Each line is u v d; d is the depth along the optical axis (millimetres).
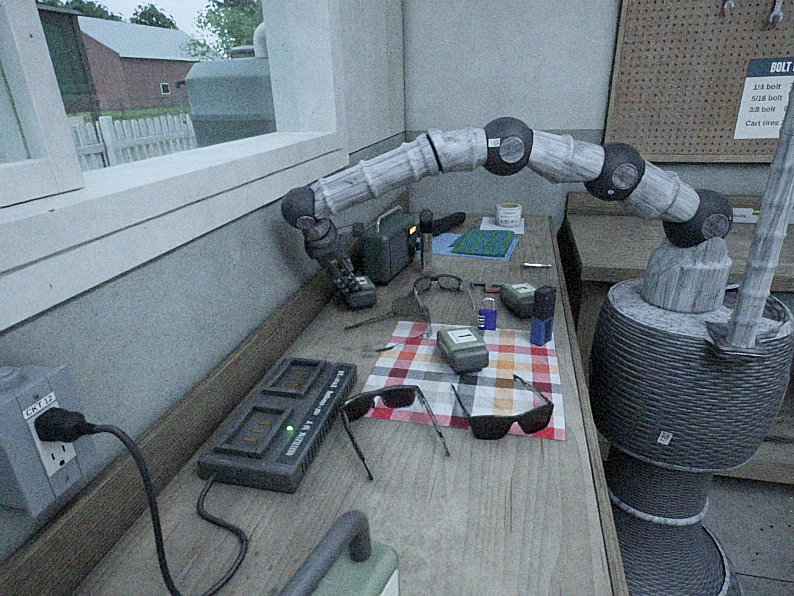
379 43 1691
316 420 789
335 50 1273
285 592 289
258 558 607
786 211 816
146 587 575
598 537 622
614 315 1104
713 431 1026
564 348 1062
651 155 1954
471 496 689
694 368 988
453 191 2212
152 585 577
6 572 496
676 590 1241
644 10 1781
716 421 1014
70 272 557
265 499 694
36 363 531
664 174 978
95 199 577
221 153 939
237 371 891
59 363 559
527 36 1916
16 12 531
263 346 980
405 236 1468
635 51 1835
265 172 961
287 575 585
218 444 726
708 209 985
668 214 992
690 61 1810
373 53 1632
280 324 1047
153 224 680
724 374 977
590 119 1980
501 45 1947
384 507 675
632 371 1062
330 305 1301
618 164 940
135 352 672
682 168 1977
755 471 1747
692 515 1220
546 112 2005
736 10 1724
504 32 1928
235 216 878
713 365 976
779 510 1746
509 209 1912
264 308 1018
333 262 1086
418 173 944
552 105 1990
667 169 1990
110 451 640
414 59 2035
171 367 746
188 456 767
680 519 1216
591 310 1654
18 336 510
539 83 1970
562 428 816
